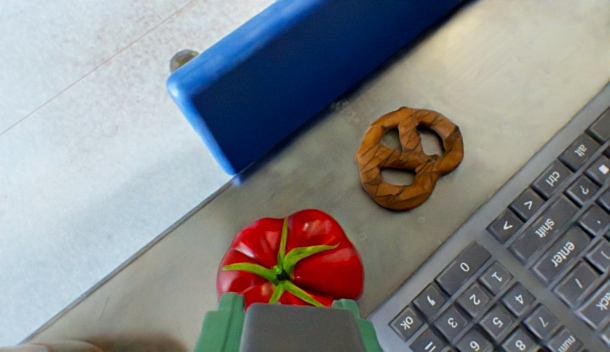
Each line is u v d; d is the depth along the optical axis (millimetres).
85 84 1217
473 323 324
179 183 1146
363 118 379
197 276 350
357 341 131
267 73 335
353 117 379
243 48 298
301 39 328
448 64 390
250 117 374
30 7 1278
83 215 1131
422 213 359
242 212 362
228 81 309
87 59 1235
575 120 362
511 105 380
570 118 376
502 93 383
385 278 347
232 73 304
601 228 332
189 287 348
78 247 1112
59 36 1254
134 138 1178
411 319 321
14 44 1250
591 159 353
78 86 1216
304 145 374
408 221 358
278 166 370
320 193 364
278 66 337
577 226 339
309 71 378
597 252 328
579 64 388
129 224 1123
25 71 1230
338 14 334
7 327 1069
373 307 342
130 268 353
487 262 335
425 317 327
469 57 391
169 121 1187
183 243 356
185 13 1264
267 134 425
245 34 299
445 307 328
